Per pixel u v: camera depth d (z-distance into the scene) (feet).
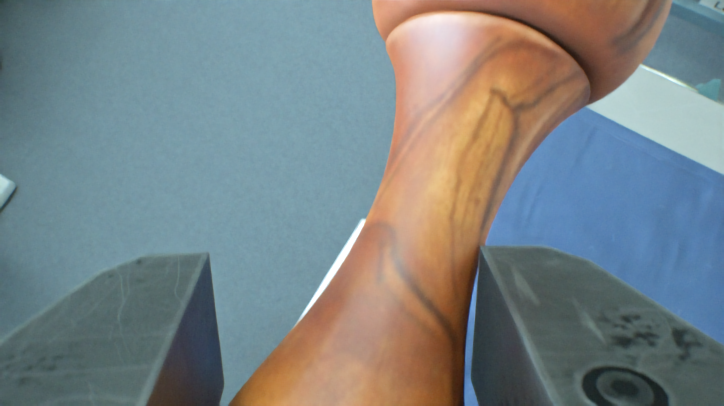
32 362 0.232
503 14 0.294
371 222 0.317
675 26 4.530
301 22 4.879
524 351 0.239
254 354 4.300
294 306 4.349
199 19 4.988
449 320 0.295
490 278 0.292
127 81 4.926
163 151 4.746
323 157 4.590
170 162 4.717
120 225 4.640
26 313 4.556
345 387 0.270
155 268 0.296
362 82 4.699
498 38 0.294
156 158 4.738
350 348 0.280
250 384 0.298
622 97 1.408
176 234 4.574
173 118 4.803
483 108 0.302
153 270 0.295
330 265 4.390
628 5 0.289
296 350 0.292
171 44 4.962
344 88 4.704
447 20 0.301
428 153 0.308
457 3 0.298
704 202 1.330
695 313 1.279
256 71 4.820
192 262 0.301
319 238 4.446
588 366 0.224
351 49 4.775
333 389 0.270
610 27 0.291
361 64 4.736
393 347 0.279
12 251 4.686
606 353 0.231
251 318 4.363
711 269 1.296
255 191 4.585
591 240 1.337
